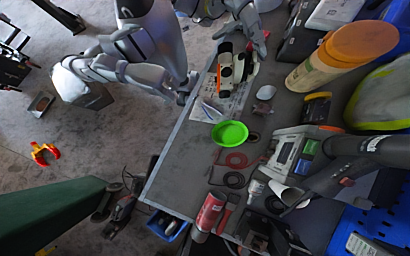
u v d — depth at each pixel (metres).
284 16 0.435
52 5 1.631
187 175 0.433
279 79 0.413
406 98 0.247
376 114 0.285
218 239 0.818
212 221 0.342
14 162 1.822
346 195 0.231
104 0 1.873
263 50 0.309
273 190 0.341
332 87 0.381
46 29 2.050
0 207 0.785
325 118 0.330
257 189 0.362
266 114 0.384
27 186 1.719
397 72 0.278
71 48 1.883
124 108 1.570
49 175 1.669
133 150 1.474
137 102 1.544
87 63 0.231
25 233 0.727
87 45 1.827
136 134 1.492
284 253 0.270
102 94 1.451
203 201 0.412
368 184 0.227
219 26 1.456
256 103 0.418
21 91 1.965
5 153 1.880
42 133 1.786
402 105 0.248
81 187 1.213
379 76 0.306
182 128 0.457
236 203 0.381
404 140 0.150
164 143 1.410
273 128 0.398
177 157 0.447
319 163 0.245
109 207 1.444
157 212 1.187
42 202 0.913
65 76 1.353
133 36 0.257
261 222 0.363
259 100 0.417
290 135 0.302
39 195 0.968
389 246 0.218
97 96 1.402
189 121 0.455
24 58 1.743
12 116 1.951
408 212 0.241
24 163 1.782
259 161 0.360
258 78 0.426
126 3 0.248
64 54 1.897
